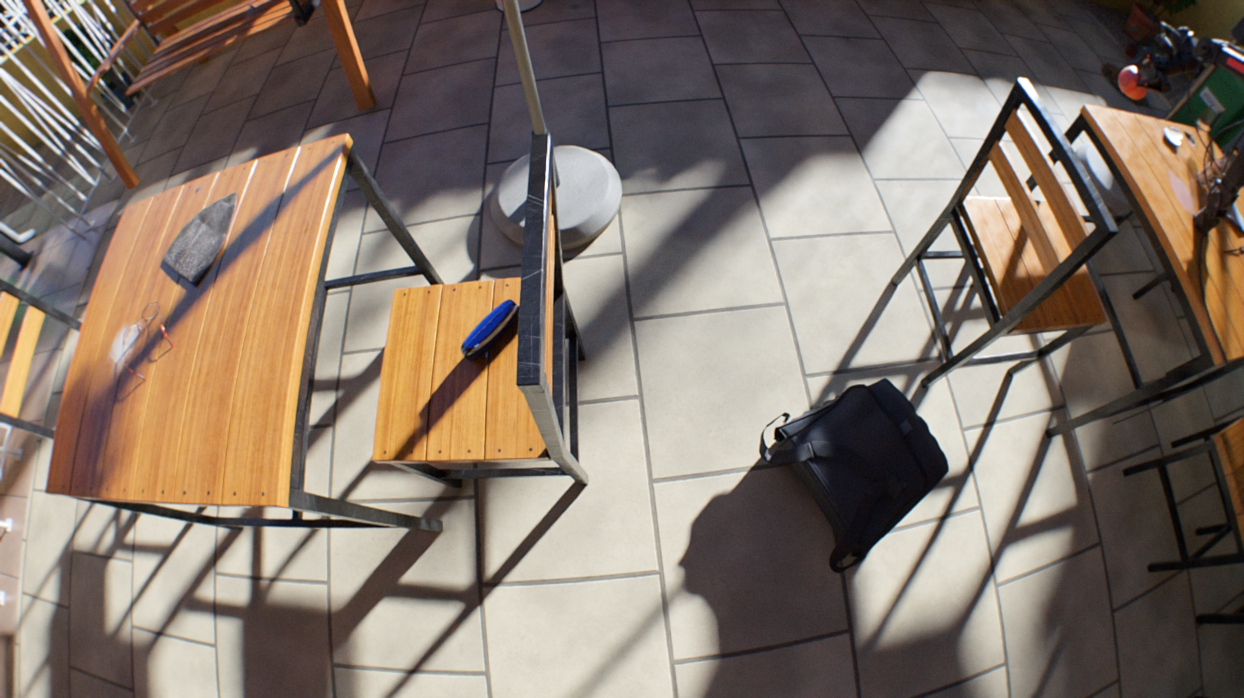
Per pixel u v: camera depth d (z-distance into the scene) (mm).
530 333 585
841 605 1200
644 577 1255
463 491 1356
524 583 1253
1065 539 1209
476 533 1309
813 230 1676
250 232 865
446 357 1033
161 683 1056
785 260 1629
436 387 1007
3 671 911
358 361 1526
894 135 1873
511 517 1326
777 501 1324
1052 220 1153
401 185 1824
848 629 1171
